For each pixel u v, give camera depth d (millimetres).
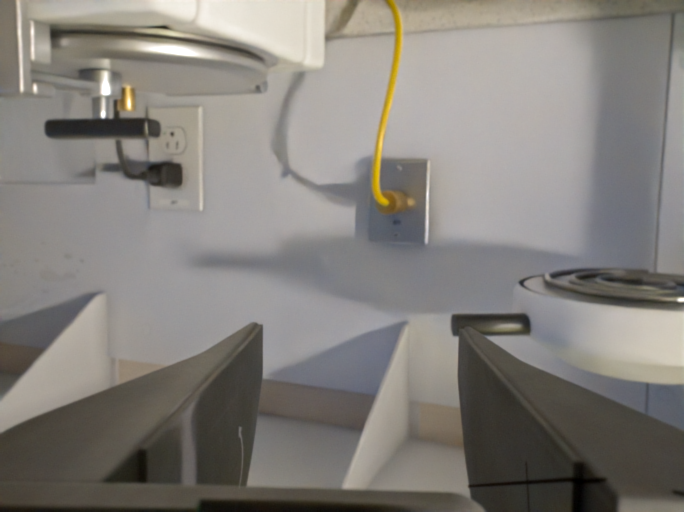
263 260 729
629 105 580
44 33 403
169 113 751
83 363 788
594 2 574
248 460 134
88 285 824
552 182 609
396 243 670
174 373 108
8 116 599
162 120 756
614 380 604
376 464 597
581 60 591
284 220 715
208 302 761
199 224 756
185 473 95
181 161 751
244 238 736
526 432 96
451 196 645
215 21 413
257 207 726
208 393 105
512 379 108
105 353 821
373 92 665
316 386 718
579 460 79
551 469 86
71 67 458
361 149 675
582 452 80
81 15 386
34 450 78
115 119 459
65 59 428
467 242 643
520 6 597
